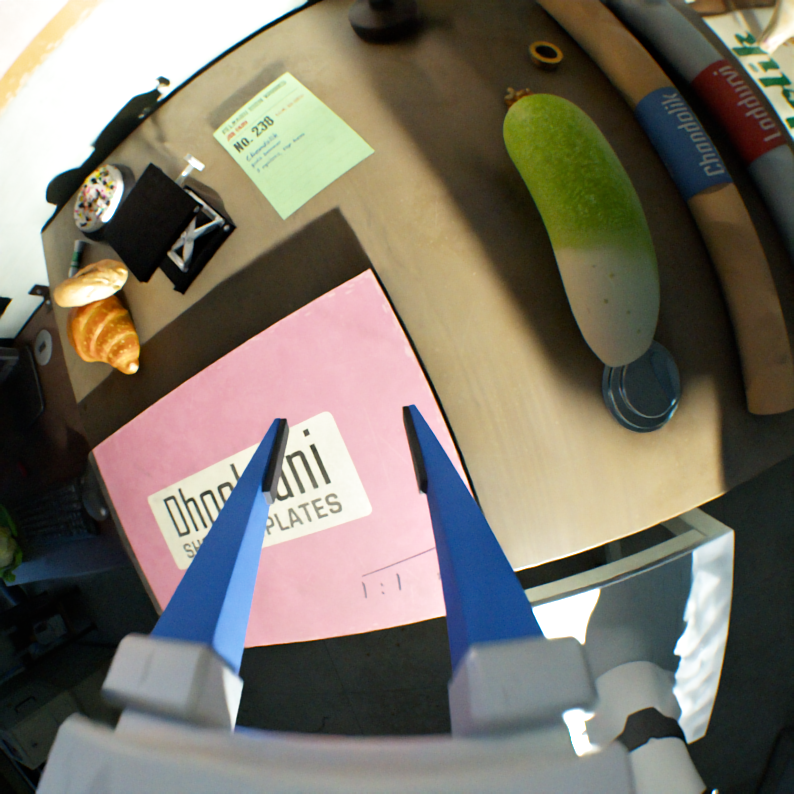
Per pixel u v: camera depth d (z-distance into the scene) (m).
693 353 0.171
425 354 0.267
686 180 0.124
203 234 0.308
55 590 2.273
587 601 0.356
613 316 0.162
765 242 0.108
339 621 0.318
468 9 0.167
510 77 0.180
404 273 0.262
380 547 0.290
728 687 0.617
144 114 0.341
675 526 0.369
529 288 0.224
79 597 2.121
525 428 0.244
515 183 0.209
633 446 0.207
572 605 0.366
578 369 0.219
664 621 0.305
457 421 0.266
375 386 0.271
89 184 0.360
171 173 0.333
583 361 0.216
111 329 0.357
